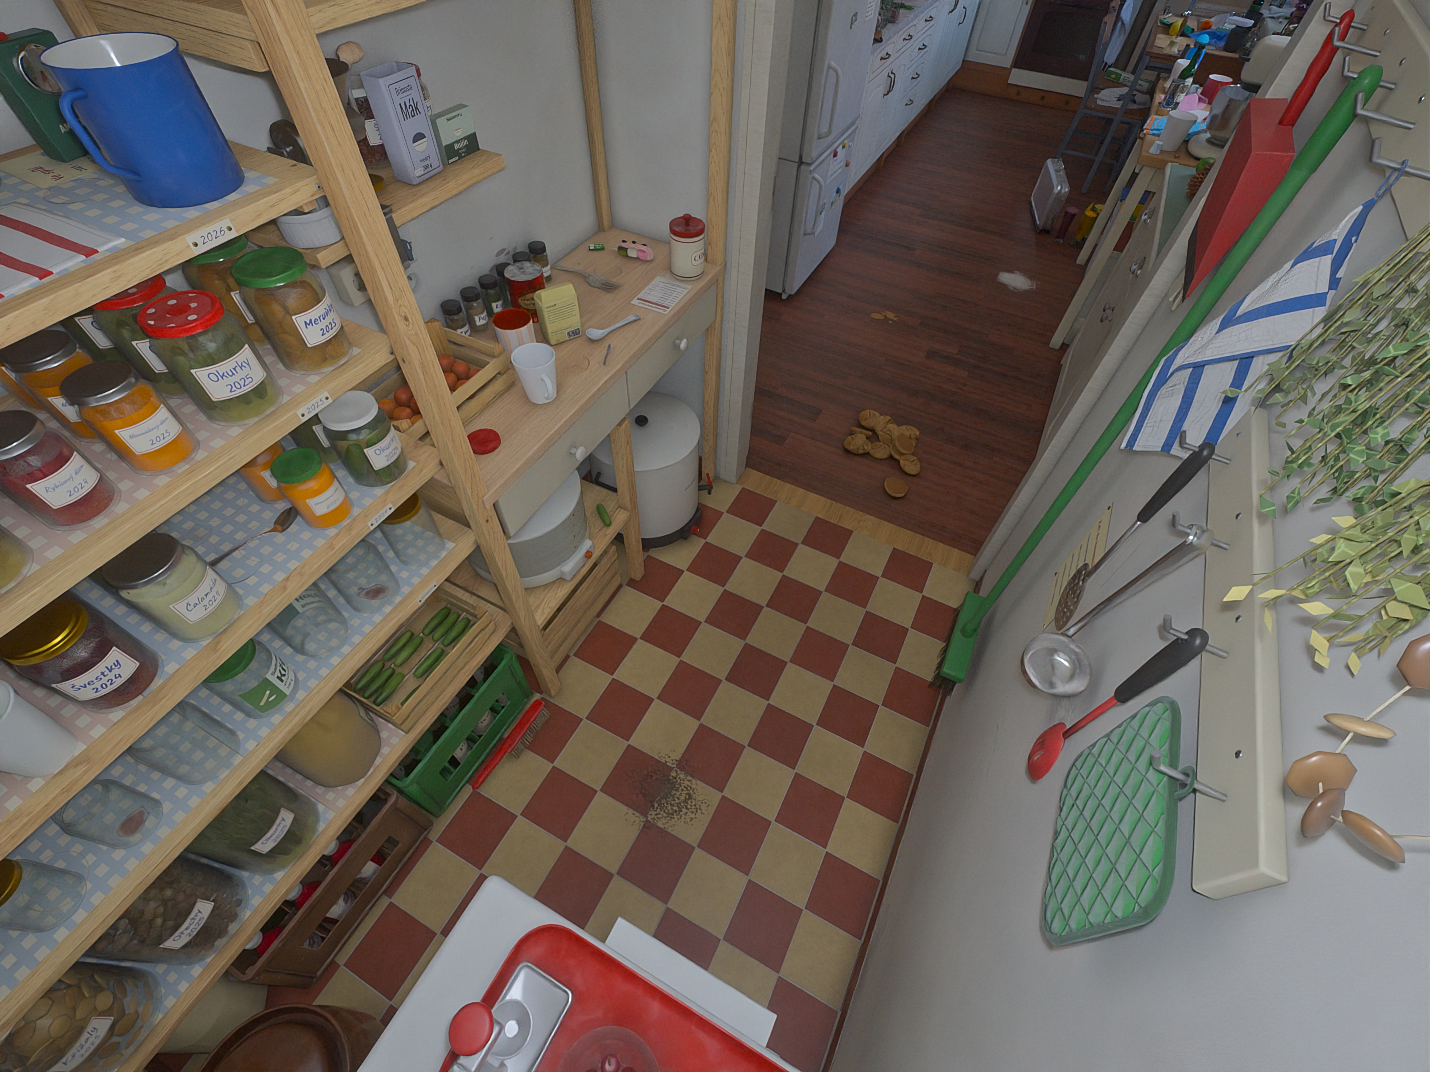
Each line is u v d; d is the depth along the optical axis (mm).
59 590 668
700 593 2092
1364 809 358
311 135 690
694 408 2215
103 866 902
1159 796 472
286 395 843
